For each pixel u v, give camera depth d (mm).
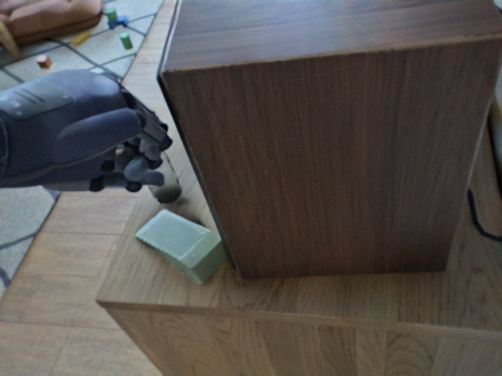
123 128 314
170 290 548
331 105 340
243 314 527
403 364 565
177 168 674
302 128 357
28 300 1311
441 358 535
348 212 435
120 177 467
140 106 348
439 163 383
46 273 1360
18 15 2094
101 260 1361
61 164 292
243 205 432
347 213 436
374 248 479
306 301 515
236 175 400
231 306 524
